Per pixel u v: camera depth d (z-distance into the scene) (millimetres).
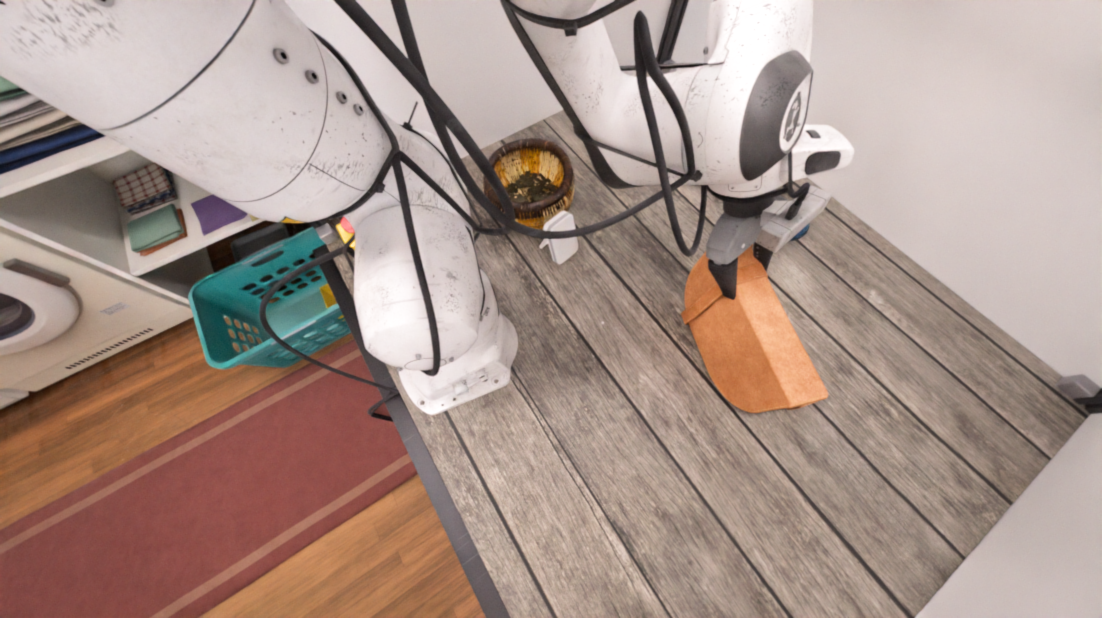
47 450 1244
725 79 258
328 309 1160
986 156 558
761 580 505
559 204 681
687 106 273
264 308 392
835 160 346
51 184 1032
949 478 556
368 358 644
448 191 320
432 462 573
